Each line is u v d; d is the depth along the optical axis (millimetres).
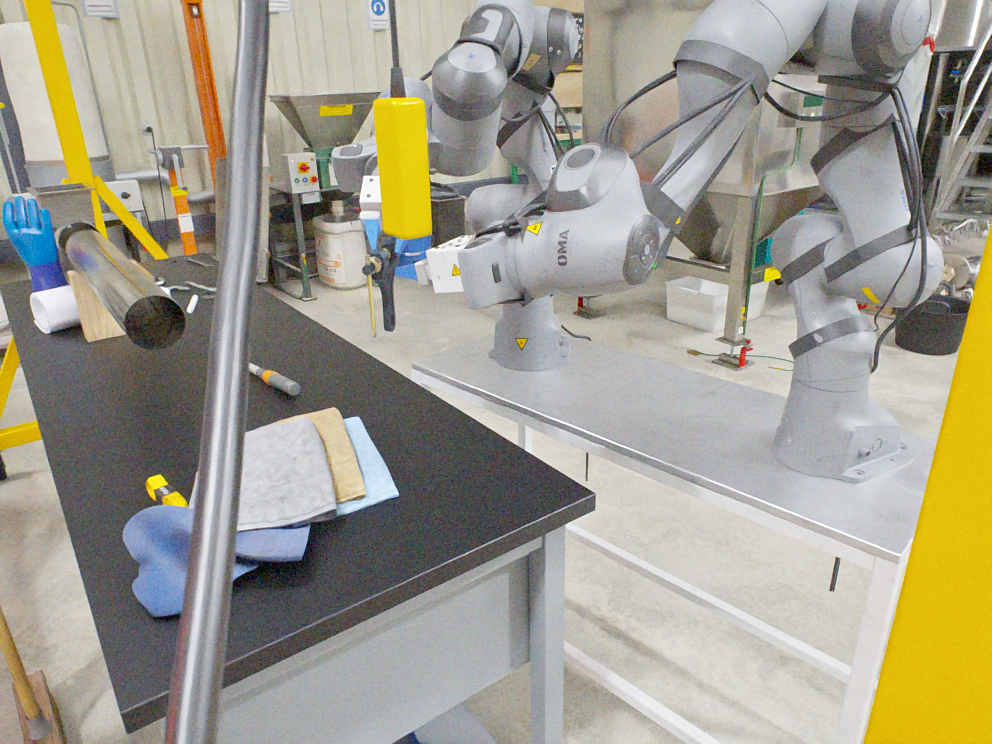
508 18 1040
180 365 1499
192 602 137
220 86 4741
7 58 3631
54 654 1827
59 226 1888
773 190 3199
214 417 154
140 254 4726
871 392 3146
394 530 930
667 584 1725
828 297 1069
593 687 1681
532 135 1378
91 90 3907
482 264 728
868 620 990
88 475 1085
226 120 4826
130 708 677
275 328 1707
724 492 1100
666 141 3417
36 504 2490
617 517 2319
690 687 1673
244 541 855
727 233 3626
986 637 282
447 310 4425
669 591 1983
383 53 5313
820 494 1067
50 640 1874
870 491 1071
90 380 1437
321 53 5023
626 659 1758
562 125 6089
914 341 3536
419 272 816
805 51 865
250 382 1404
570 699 1650
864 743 344
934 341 3481
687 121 758
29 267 1768
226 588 141
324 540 914
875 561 958
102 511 992
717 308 3849
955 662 295
